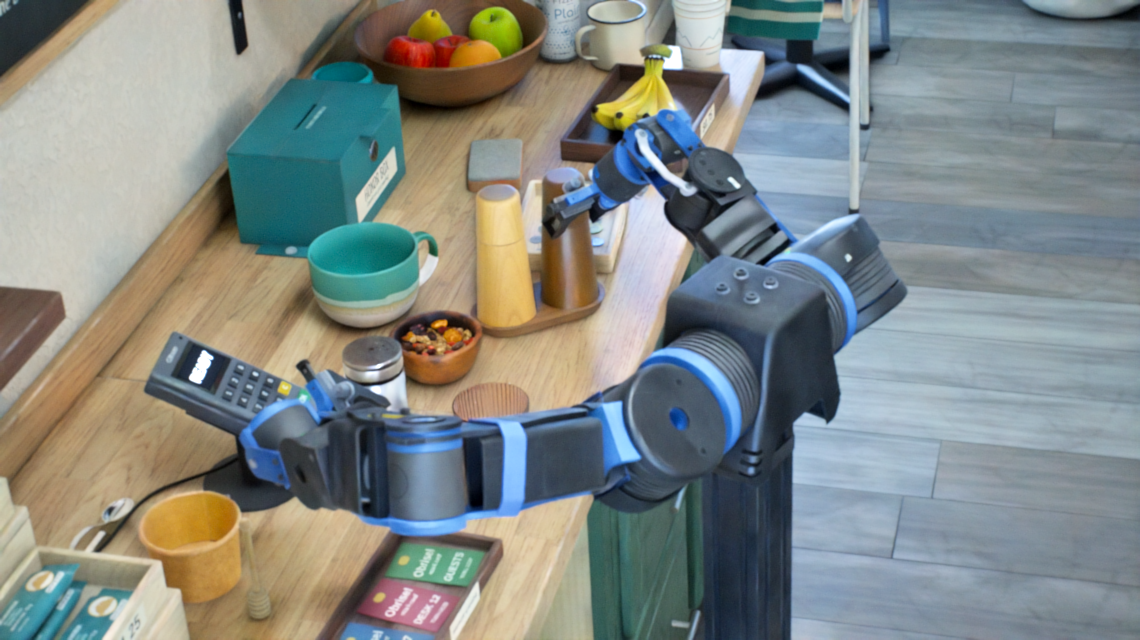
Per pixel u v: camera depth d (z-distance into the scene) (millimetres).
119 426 2201
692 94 2840
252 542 2008
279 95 2613
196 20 2508
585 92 2878
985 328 3964
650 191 2608
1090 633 3175
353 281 2288
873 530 3430
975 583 3295
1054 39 5131
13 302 1703
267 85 2745
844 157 4628
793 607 3267
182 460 2138
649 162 2139
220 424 2013
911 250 4245
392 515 1511
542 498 1549
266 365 2292
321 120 2542
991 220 4337
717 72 2842
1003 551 3363
